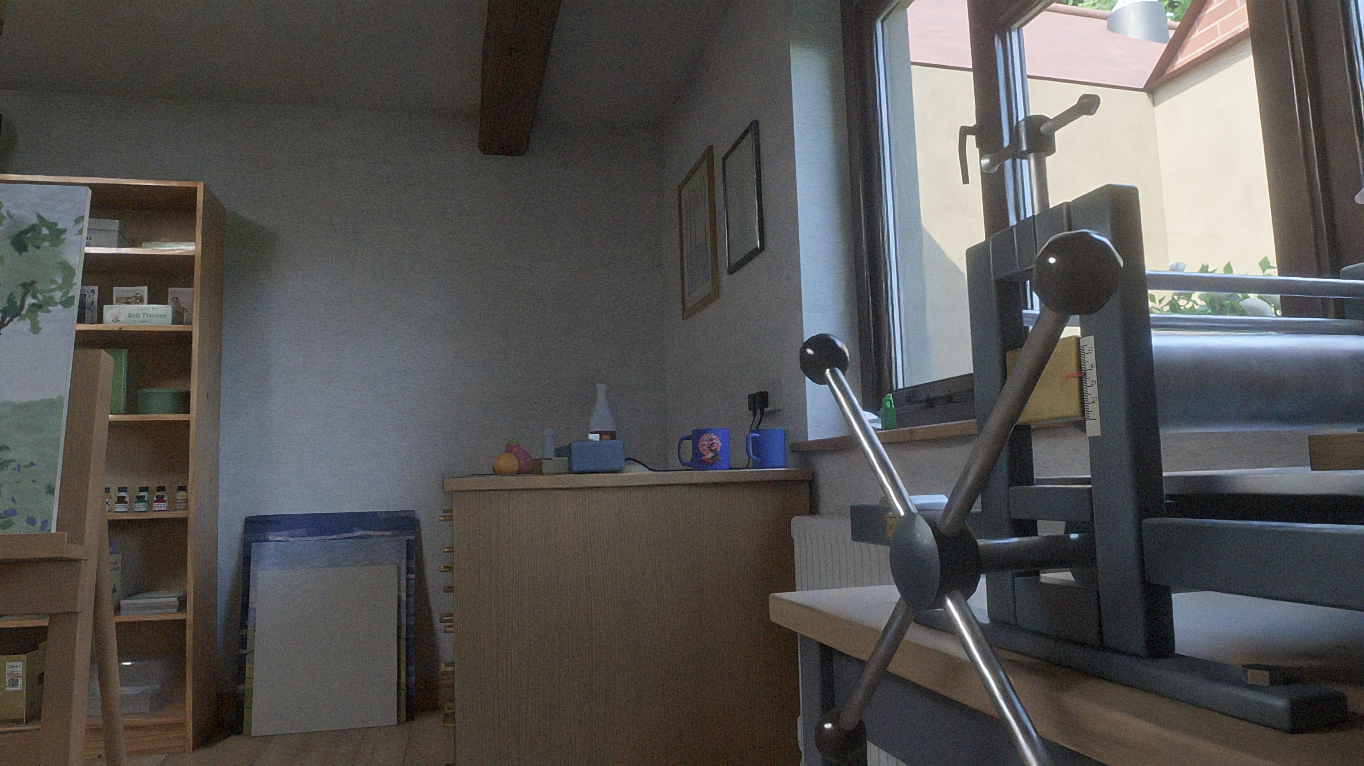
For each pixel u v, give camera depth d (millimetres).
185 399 2921
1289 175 1035
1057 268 388
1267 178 1065
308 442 3204
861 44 2200
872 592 893
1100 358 504
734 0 2665
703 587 1966
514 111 3082
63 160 3088
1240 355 563
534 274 3481
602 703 1883
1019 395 438
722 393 2810
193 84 3098
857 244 2190
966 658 565
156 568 3006
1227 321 674
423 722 3042
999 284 606
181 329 2841
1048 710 477
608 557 1919
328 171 3321
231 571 3094
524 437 3406
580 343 3500
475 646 1829
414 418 3309
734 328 2686
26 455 1295
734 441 2691
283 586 3045
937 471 1552
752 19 2504
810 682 866
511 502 1879
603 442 2020
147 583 2994
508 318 3437
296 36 2799
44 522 1279
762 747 1962
